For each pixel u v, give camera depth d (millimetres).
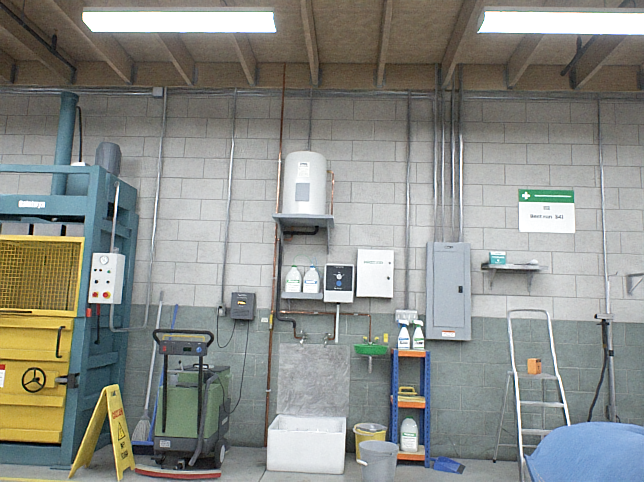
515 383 3803
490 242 4494
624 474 474
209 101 4832
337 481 3556
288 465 3731
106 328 4284
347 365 4407
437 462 4050
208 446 3578
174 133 4805
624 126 4575
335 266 4386
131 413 4458
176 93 4833
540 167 4564
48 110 4911
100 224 3969
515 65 4409
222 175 4720
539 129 4615
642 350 4295
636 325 4326
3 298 4336
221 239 4634
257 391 4424
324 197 4339
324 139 4716
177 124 4816
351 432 4332
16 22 4062
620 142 4556
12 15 3602
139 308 4586
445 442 4279
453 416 4305
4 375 3758
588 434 544
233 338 4501
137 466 3533
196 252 4630
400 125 4693
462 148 4567
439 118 4681
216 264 4604
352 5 3871
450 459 4100
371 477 3414
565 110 4626
